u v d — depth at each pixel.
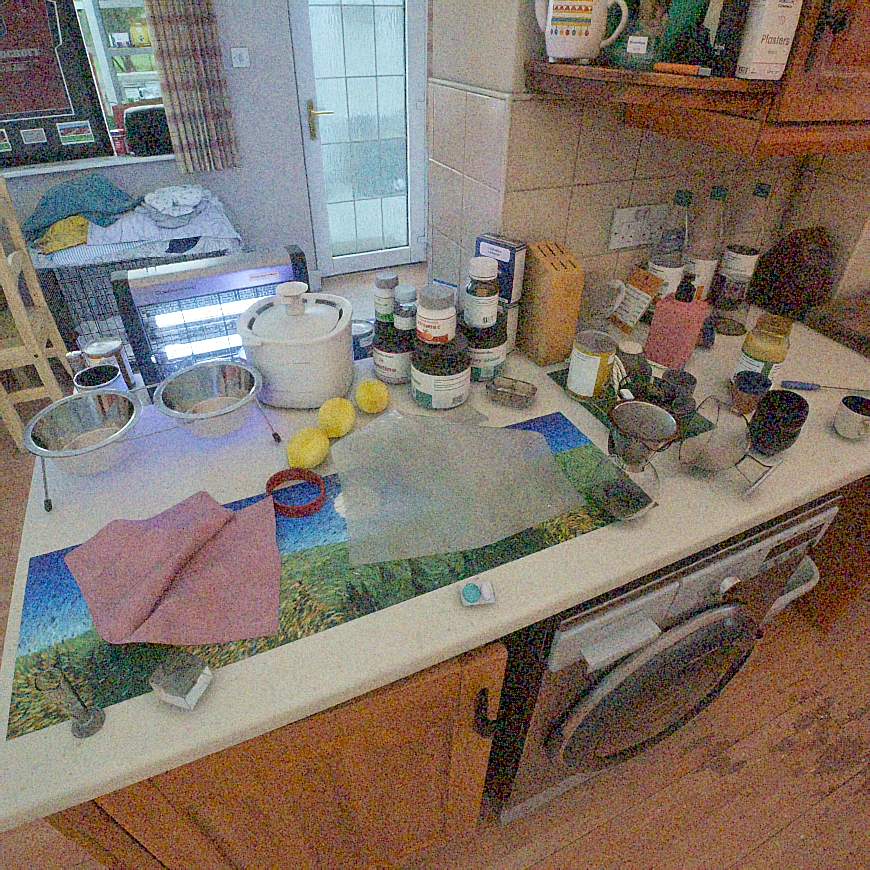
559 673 0.827
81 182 2.546
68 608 0.655
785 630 1.657
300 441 0.831
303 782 0.695
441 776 0.859
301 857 0.856
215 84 2.678
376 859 0.989
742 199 1.277
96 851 0.621
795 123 0.808
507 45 0.896
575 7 0.775
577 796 1.299
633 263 1.249
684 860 1.189
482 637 0.654
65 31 2.483
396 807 0.859
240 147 2.969
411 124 3.425
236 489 0.826
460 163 1.128
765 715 1.449
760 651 1.602
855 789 1.295
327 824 0.807
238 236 2.603
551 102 0.953
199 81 2.645
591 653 0.784
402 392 1.037
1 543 1.892
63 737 0.536
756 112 0.791
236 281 1.093
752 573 0.920
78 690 0.574
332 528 0.766
